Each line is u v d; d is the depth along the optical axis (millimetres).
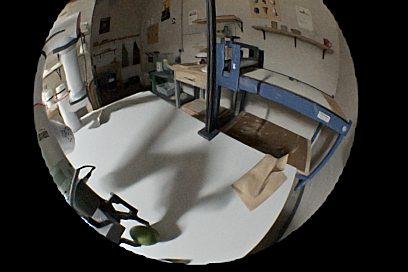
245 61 906
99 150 310
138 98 729
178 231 119
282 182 201
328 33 287
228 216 156
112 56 2884
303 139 849
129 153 335
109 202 89
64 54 160
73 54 212
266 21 890
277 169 234
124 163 291
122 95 2684
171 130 461
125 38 2947
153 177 266
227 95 1722
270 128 1132
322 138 589
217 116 1088
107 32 2362
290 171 225
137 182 240
